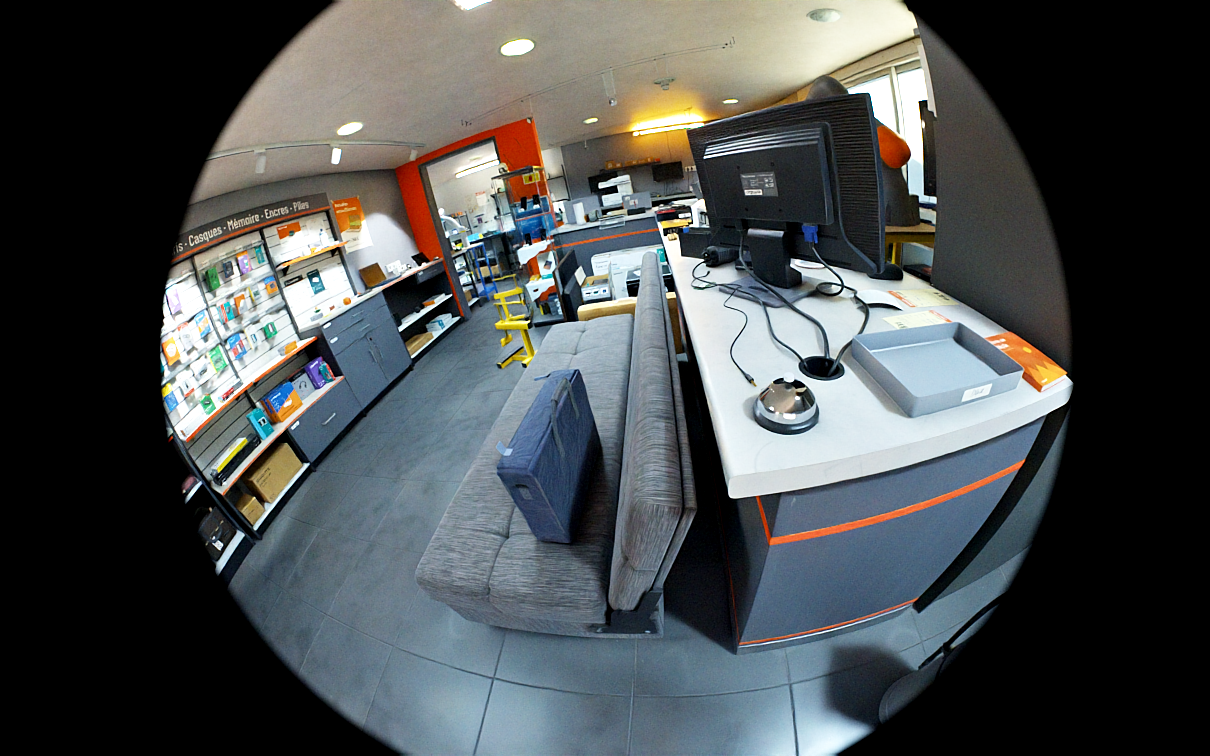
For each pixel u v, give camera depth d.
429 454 1.878
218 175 1.018
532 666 0.798
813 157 0.504
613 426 1.196
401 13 0.765
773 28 1.462
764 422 0.377
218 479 1.097
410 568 1.163
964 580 0.535
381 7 0.663
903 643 0.573
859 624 0.648
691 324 0.683
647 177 5.571
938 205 0.574
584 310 2.332
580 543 0.791
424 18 0.873
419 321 3.776
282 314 1.959
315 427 1.902
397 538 1.315
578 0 1.079
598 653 0.826
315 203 2.189
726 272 0.962
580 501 0.872
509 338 2.781
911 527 0.407
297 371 1.967
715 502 1.220
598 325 2.078
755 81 2.740
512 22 1.160
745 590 0.617
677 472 0.495
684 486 0.479
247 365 1.611
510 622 0.805
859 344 0.433
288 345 1.843
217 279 1.286
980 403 0.299
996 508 0.429
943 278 0.618
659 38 1.652
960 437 0.288
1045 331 0.315
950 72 0.347
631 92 2.882
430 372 2.998
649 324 0.982
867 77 1.831
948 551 0.463
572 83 2.325
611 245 3.489
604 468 1.020
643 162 5.292
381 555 1.223
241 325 1.557
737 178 0.697
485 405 2.285
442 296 3.921
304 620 0.846
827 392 0.408
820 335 0.542
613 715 0.639
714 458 1.159
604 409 1.296
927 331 0.433
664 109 3.853
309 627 0.821
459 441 1.954
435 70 1.417
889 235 1.137
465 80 1.709
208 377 1.228
